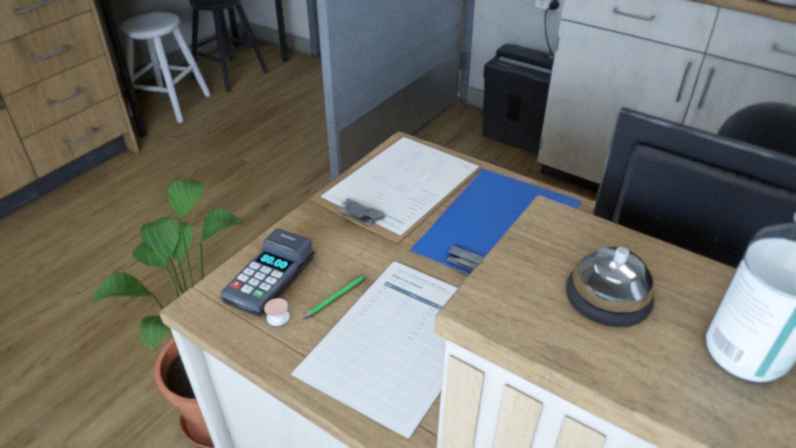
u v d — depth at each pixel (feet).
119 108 8.623
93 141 8.468
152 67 10.985
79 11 7.602
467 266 3.653
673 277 2.023
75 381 5.944
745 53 6.102
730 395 1.660
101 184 8.546
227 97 10.523
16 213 8.045
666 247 2.140
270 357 3.165
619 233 2.201
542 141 8.132
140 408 5.710
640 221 2.511
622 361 1.757
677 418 1.607
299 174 8.696
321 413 2.905
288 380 3.053
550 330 1.851
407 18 8.117
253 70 11.344
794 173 2.108
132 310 6.684
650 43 6.619
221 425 4.206
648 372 1.725
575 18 6.967
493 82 8.780
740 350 1.639
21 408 5.695
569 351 1.788
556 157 8.137
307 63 11.555
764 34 5.905
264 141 9.392
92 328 6.480
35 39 7.271
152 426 5.561
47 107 7.721
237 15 12.228
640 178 2.407
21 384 5.909
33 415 5.637
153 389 5.878
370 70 7.852
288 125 9.762
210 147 9.273
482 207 4.120
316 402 2.952
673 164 2.297
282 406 3.451
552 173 8.587
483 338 1.834
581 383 1.700
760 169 2.172
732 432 1.570
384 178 4.387
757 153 2.150
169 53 11.216
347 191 4.268
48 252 7.433
